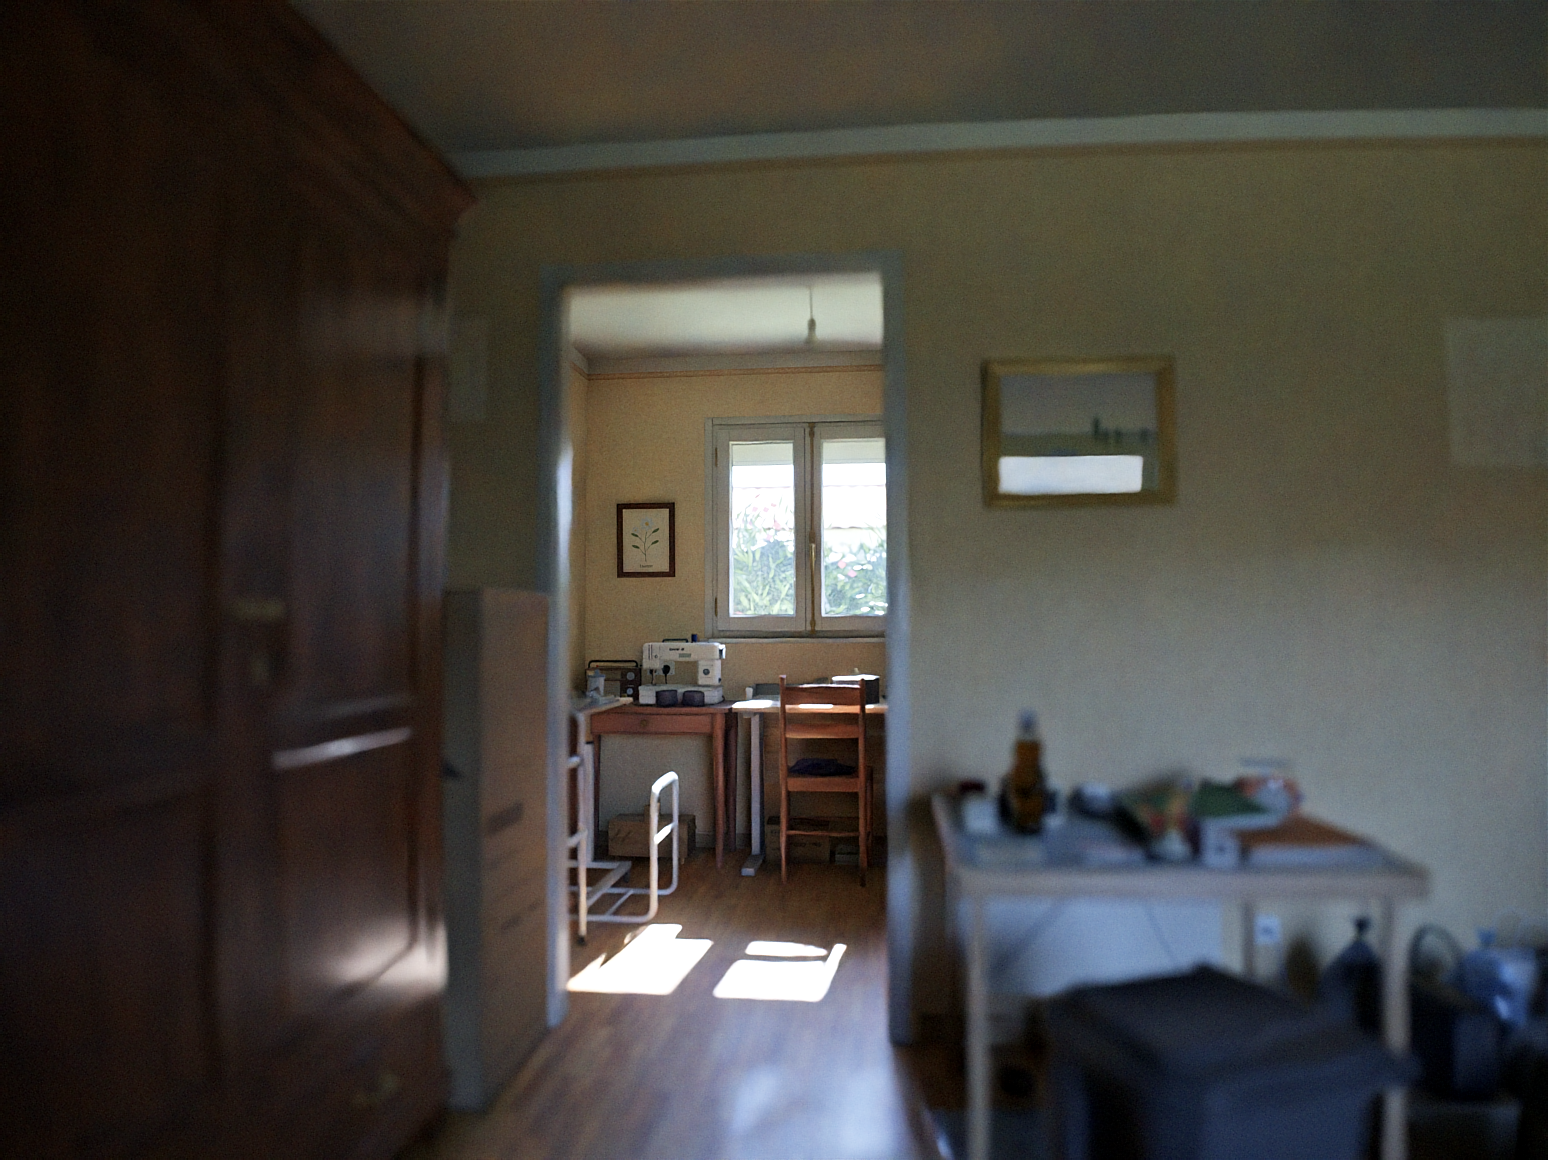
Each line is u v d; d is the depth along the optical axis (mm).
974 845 1898
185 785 1349
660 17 2242
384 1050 1867
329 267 1720
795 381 5090
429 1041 2056
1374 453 2575
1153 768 2598
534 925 2586
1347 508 2576
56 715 1124
